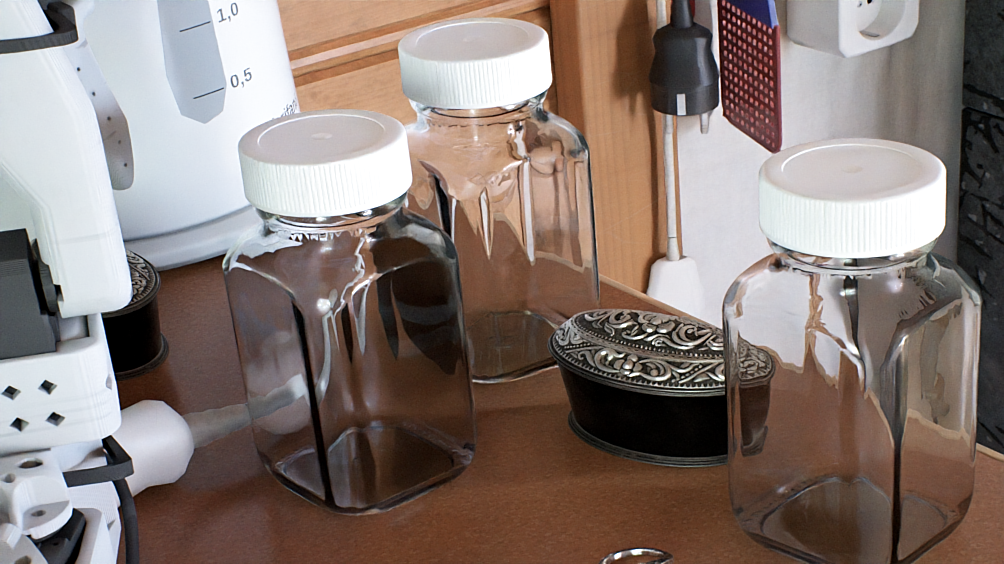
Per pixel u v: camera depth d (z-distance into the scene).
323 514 0.601
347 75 1.041
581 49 1.095
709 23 1.181
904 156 0.522
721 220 1.251
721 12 1.169
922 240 0.508
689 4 1.082
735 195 1.249
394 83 1.061
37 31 0.434
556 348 0.624
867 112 1.294
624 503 0.595
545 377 0.671
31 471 0.468
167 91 0.736
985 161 1.324
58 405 0.478
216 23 0.742
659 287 1.185
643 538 0.578
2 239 0.474
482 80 0.616
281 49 0.789
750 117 1.168
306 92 1.030
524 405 0.654
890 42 1.211
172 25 0.727
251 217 0.776
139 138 0.738
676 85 1.090
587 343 0.617
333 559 0.578
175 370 0.693
